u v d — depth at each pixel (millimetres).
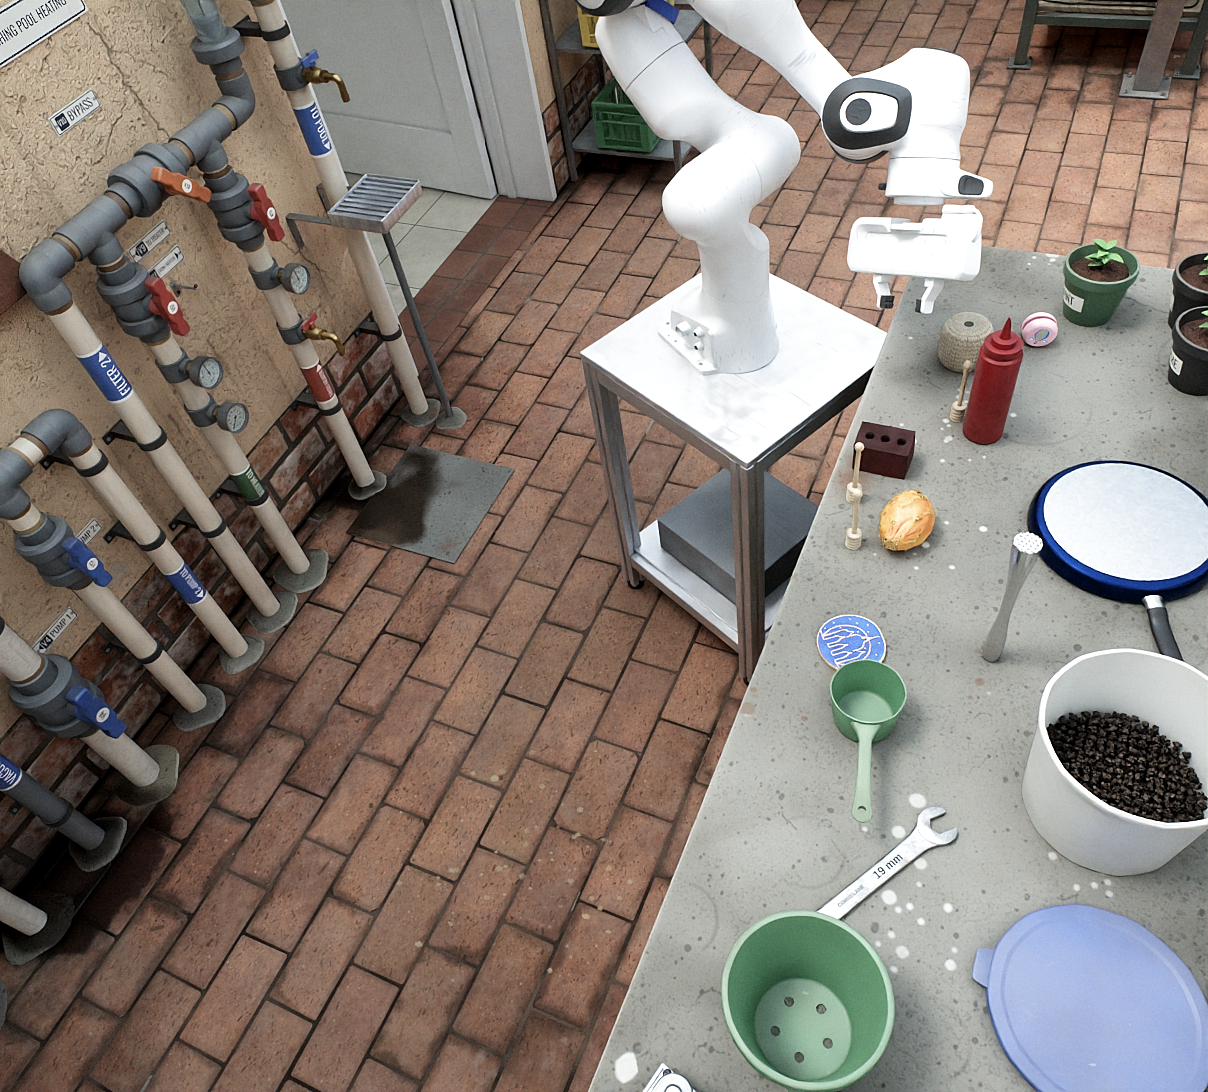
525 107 3190
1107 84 3415
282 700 2260
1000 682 1160
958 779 1092
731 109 1414
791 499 2097
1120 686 1024
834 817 1085
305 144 2278
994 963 956
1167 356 1456
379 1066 1732
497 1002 1771
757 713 1180
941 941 988
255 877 1992
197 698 2228
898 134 1223
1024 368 1483
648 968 1012
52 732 1898
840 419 2573
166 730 2252
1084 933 963
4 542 1825
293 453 2507
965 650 1193
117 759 2055
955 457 1391
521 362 2911
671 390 1676
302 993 1831
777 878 1052
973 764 1101
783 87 3723
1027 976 946
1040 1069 896
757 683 1206
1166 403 1398
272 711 2243
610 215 3337
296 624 2395
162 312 1804
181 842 2068
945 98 1201
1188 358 1355
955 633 1210
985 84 3529
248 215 1981
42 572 1819
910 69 1209
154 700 2274
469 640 2290
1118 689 1029
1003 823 1054
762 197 1461
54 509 1905
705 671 2147
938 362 1518
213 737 2222
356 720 2195
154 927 1955
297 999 1826
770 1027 958
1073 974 942
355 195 2230
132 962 1916
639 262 3141
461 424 2763
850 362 1656
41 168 1714
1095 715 1052
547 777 2039
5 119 1636
